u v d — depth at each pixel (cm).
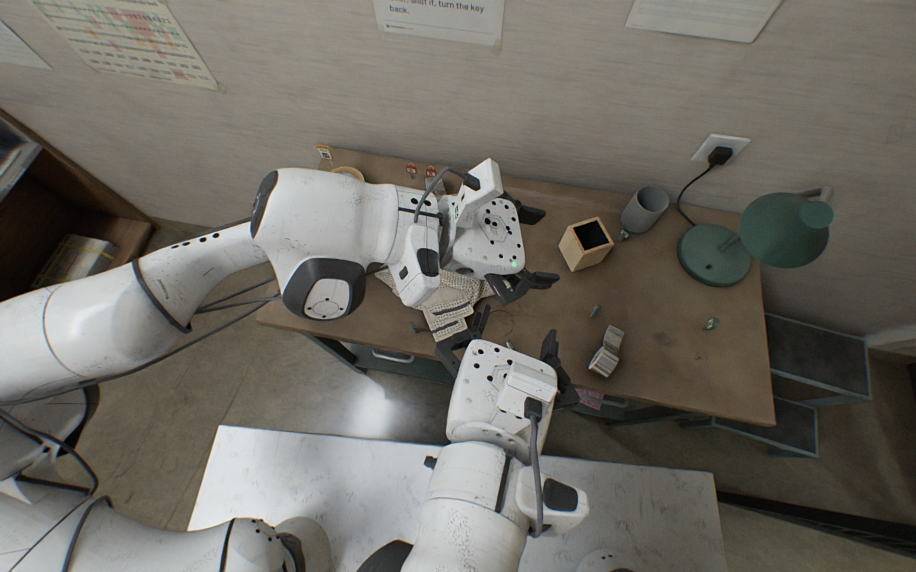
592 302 96.9
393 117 103.1
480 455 32.4
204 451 166.8
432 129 104.3
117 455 166.4
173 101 115.0
